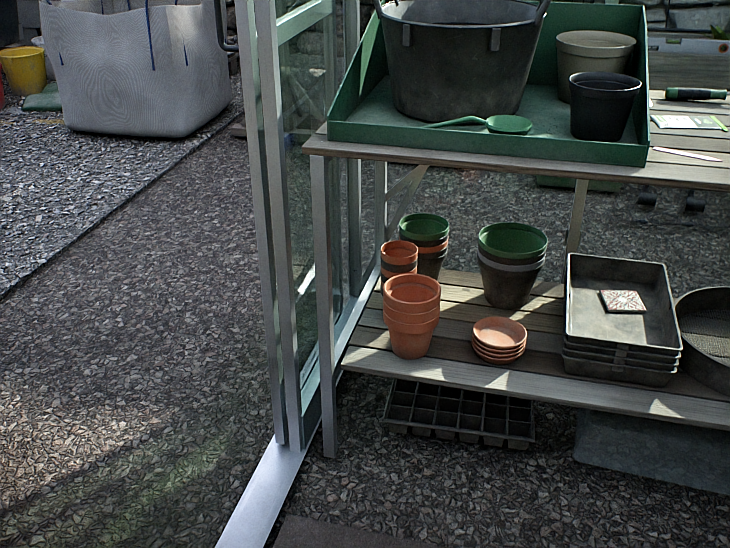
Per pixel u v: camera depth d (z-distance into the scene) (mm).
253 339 2199
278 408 1700
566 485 1682
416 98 1419
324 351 1573
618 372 1542
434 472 1720
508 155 1286
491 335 1645
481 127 1413
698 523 1585
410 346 1602
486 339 1632
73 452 1783
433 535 1560
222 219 2930
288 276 1490
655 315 1676
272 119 1319
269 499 1618
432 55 1342
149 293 2434
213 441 1815
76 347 2167
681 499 1644
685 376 1576
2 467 1741
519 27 1321
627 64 1499
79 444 1808
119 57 3444
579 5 1568
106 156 3510
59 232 2795
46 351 2150
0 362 2104
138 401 1950
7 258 2604
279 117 1326
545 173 1244
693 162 1257
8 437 1831
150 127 3608
